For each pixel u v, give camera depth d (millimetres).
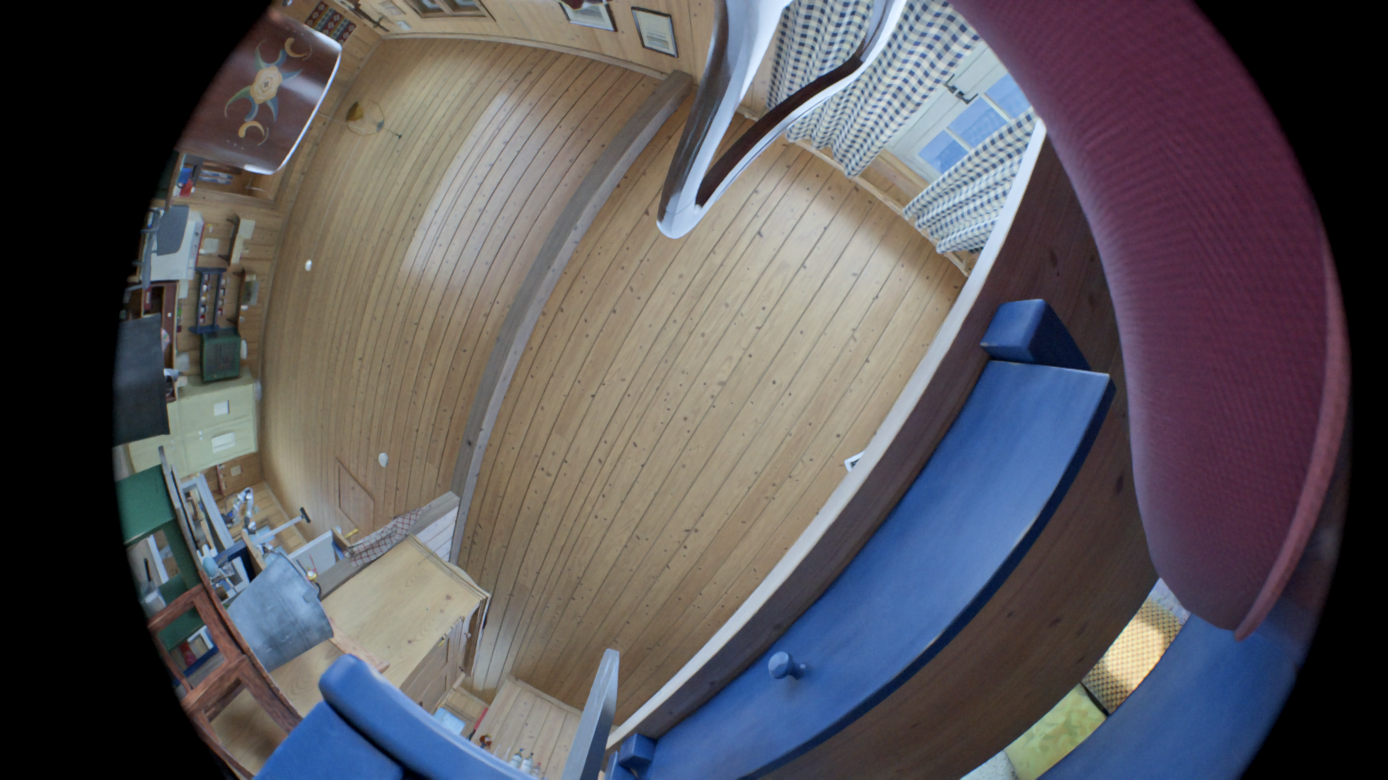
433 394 1767
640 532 1985
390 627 849
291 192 1120
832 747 233
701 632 2178
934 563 238
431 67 1148
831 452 1896
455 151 1402
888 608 253
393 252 1528
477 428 1682
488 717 1823
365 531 2018
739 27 114
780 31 756
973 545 212
